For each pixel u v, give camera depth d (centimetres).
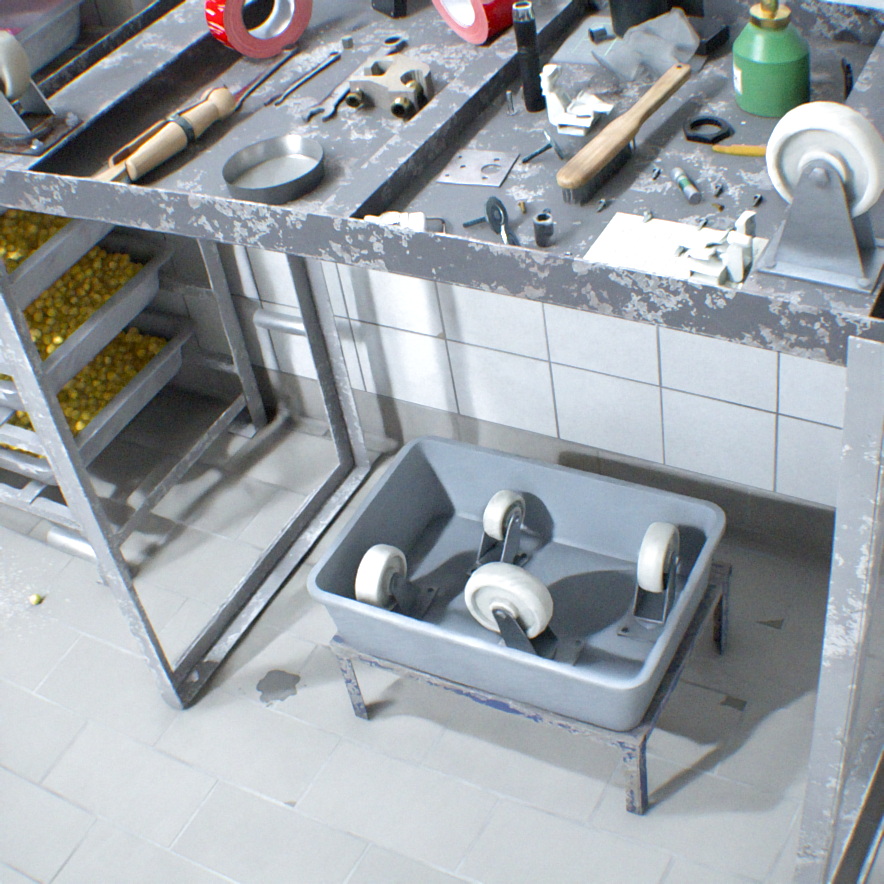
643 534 199.4
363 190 131.3
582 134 139.3
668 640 173.7
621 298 113.7
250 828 199.5
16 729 220.0
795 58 132.9
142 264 248.7
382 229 122.1
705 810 190.3
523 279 117.8
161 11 177.0
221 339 266.2
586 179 127.1
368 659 198.0
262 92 158.9
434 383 243.8
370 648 195.3
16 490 241.3
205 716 217.1
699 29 150.1
